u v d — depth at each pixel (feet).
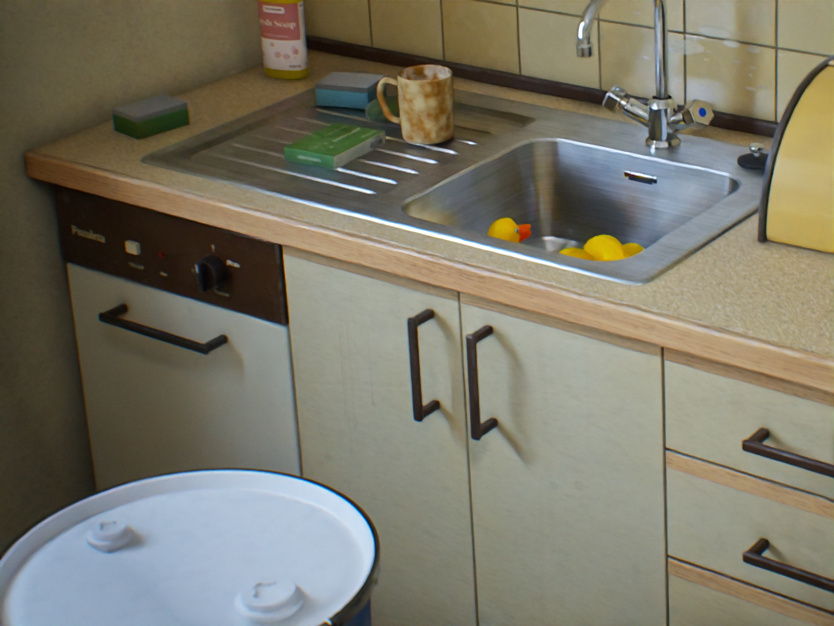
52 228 9.090
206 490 6.972
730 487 7.073
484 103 9.315
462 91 9.489
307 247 7.920
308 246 7.914
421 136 8.778
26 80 8.806
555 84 9.379
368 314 7.935
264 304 8.281
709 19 8.764
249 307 8.345
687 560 7.311
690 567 7.311
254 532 6.652
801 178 7.449
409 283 7.734
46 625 6.131
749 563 6.947
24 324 9.050
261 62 10.098
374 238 7.737
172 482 6.978
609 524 7.494
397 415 8.021
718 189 8.334
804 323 6.843
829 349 6.637
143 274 8.707
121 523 6.610
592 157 8.697
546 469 7.605
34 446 9.237
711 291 7.131
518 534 7.812
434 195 8.262
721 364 6.917
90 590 6.321
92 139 9.003
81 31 9.029
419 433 7.975
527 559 7.826
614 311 7.045
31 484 9.265
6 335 8.971
